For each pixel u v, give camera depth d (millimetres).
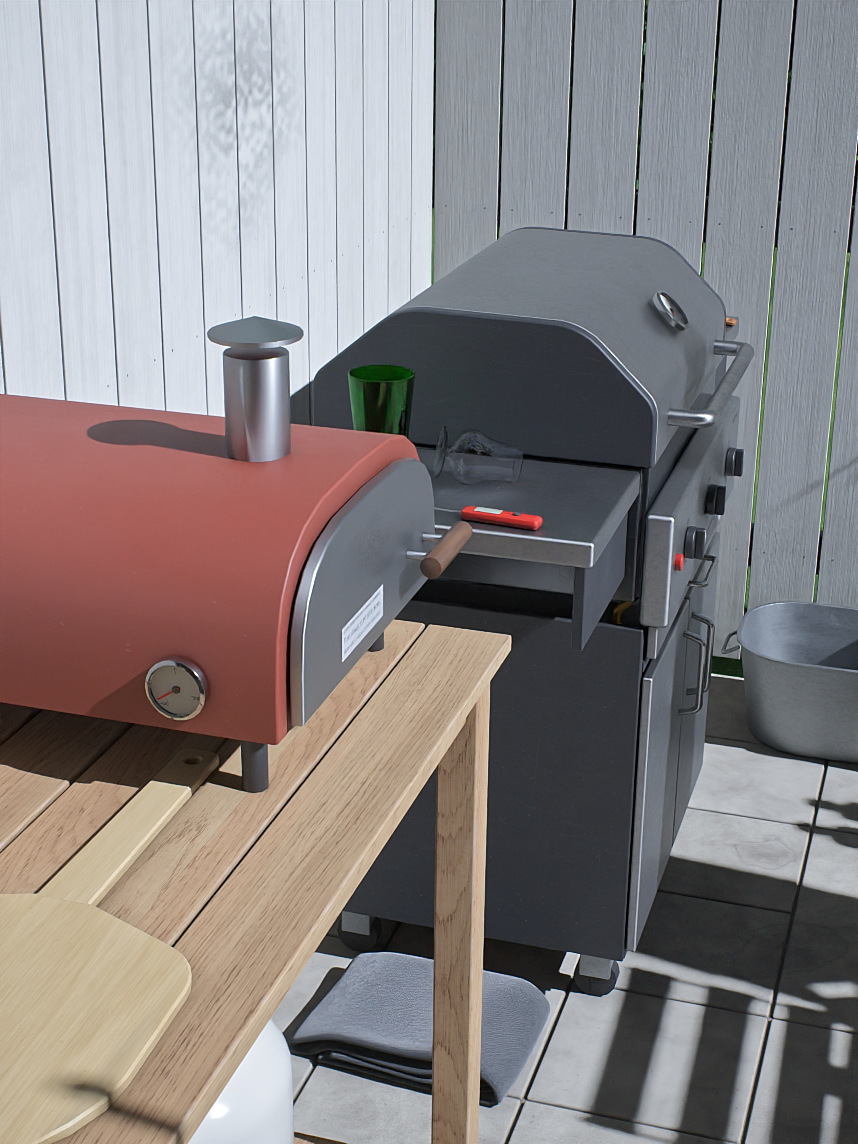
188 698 1596
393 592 1817
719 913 3055
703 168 3587
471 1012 2137
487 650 1976
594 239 2950
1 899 1470
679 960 2922
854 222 3536
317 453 1739
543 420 2464
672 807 2950
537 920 2759
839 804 3417
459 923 2094
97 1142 1209
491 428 2491
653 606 2515
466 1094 2181
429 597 2758
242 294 2858
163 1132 1219
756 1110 2571
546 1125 2534
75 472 1693
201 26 2589
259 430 1703
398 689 1880
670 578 2497
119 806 1640
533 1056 2682
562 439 2465
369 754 1742
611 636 2551
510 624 2592
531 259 2788
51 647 1632
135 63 2406
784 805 3411
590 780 2644
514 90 3646
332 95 3134
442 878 2079
